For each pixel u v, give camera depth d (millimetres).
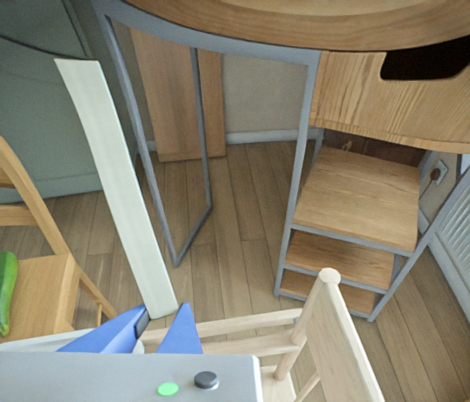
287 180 1928
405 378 1297
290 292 1450
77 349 118
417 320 1432
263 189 1888
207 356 89
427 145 740
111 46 811
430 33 624
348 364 342
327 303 374
